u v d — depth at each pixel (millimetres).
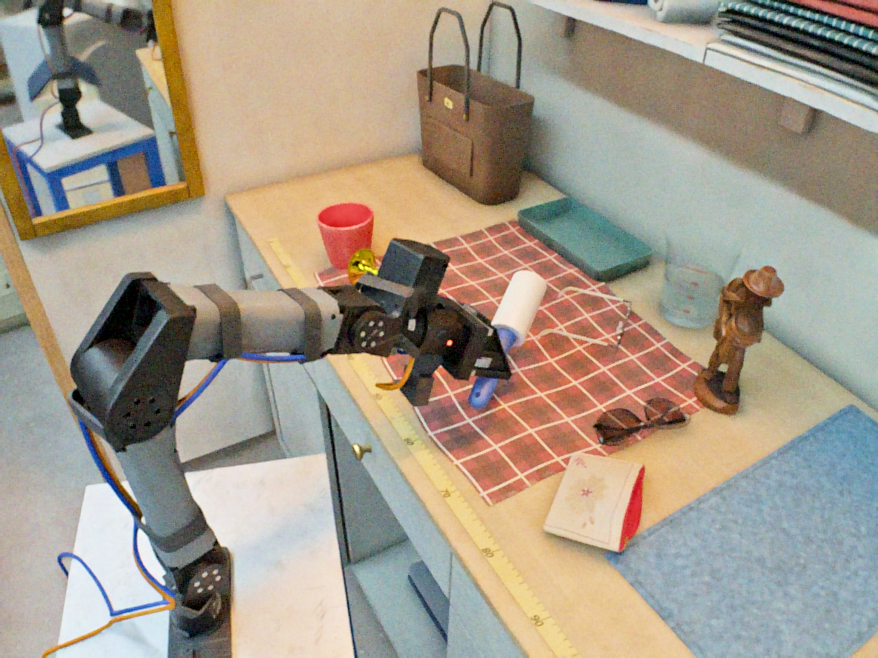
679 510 806
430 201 1451
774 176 1018
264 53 1332
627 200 1342
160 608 673
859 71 610
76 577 795
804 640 663
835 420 931
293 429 1673
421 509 875
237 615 769
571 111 1409
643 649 666
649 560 749
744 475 850
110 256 1404
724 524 788
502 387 984
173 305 520
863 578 721
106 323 536
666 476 854
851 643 657
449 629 938
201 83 1301
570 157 1461
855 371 987
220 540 853
